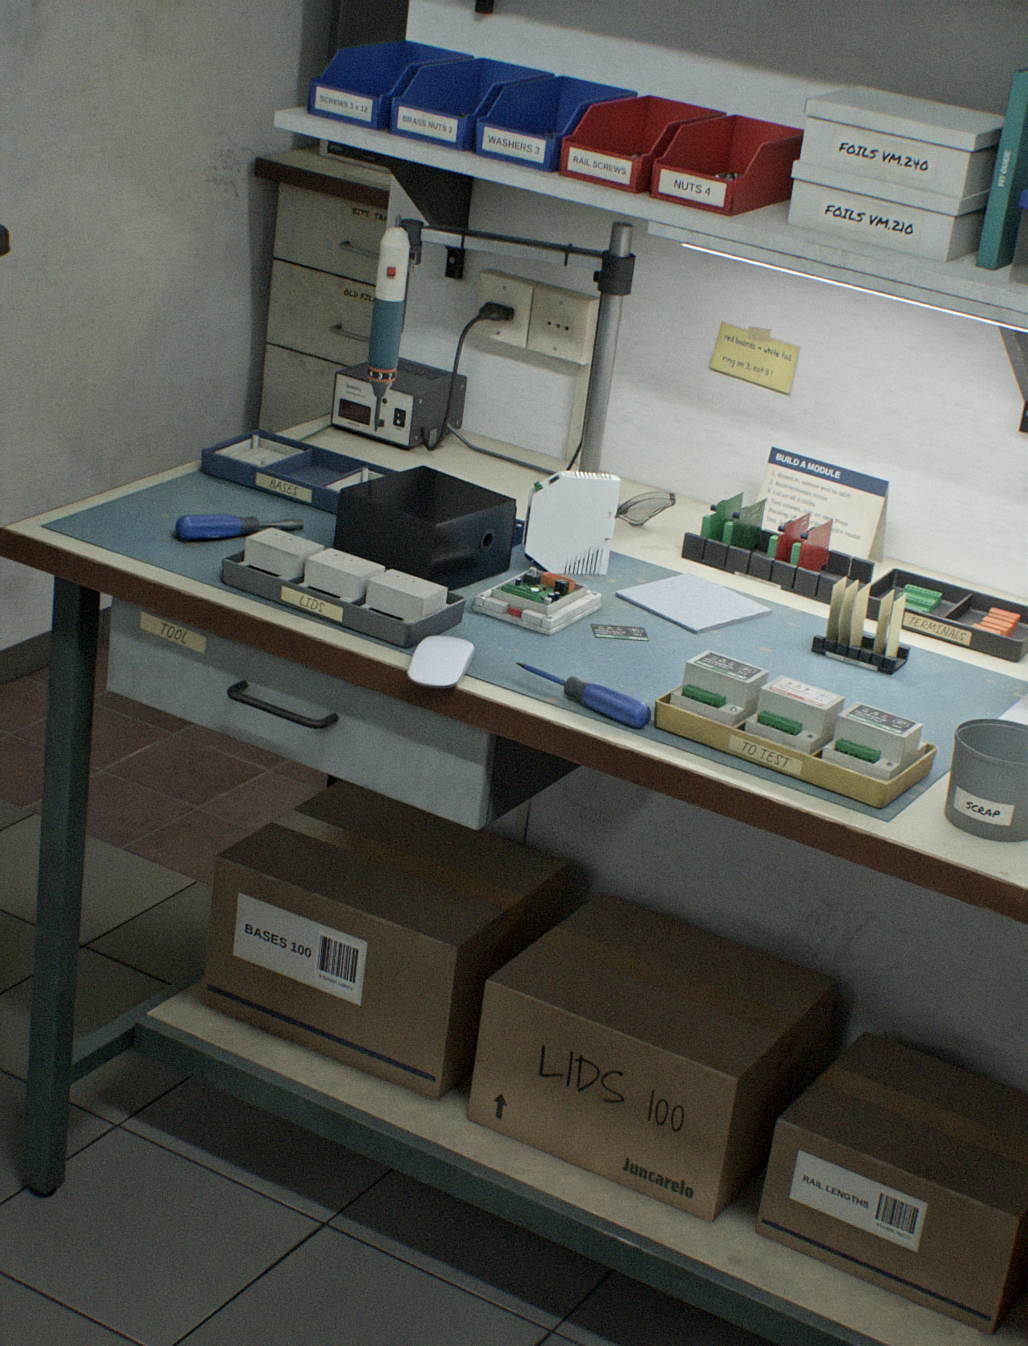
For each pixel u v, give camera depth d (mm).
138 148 4496
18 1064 3472
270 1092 3147
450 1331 3052
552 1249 3229
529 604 2742
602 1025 2973
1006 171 2679
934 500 3055
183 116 4582
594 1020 2979
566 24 3128
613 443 3263
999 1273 2811
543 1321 3091
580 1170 3045
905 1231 2859
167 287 4695
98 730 4488
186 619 2728
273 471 3063
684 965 3130
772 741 2482
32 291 4361
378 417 2912
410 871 3226
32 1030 3110
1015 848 2379
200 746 4478
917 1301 2878
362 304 4815
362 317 4823
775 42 2994
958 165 2692
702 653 2563
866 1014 3310
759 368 3121
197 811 4242
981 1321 2841
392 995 3130
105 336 4576
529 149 2914
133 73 4421
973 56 2876
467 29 3201
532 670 2594
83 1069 3182
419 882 3202
